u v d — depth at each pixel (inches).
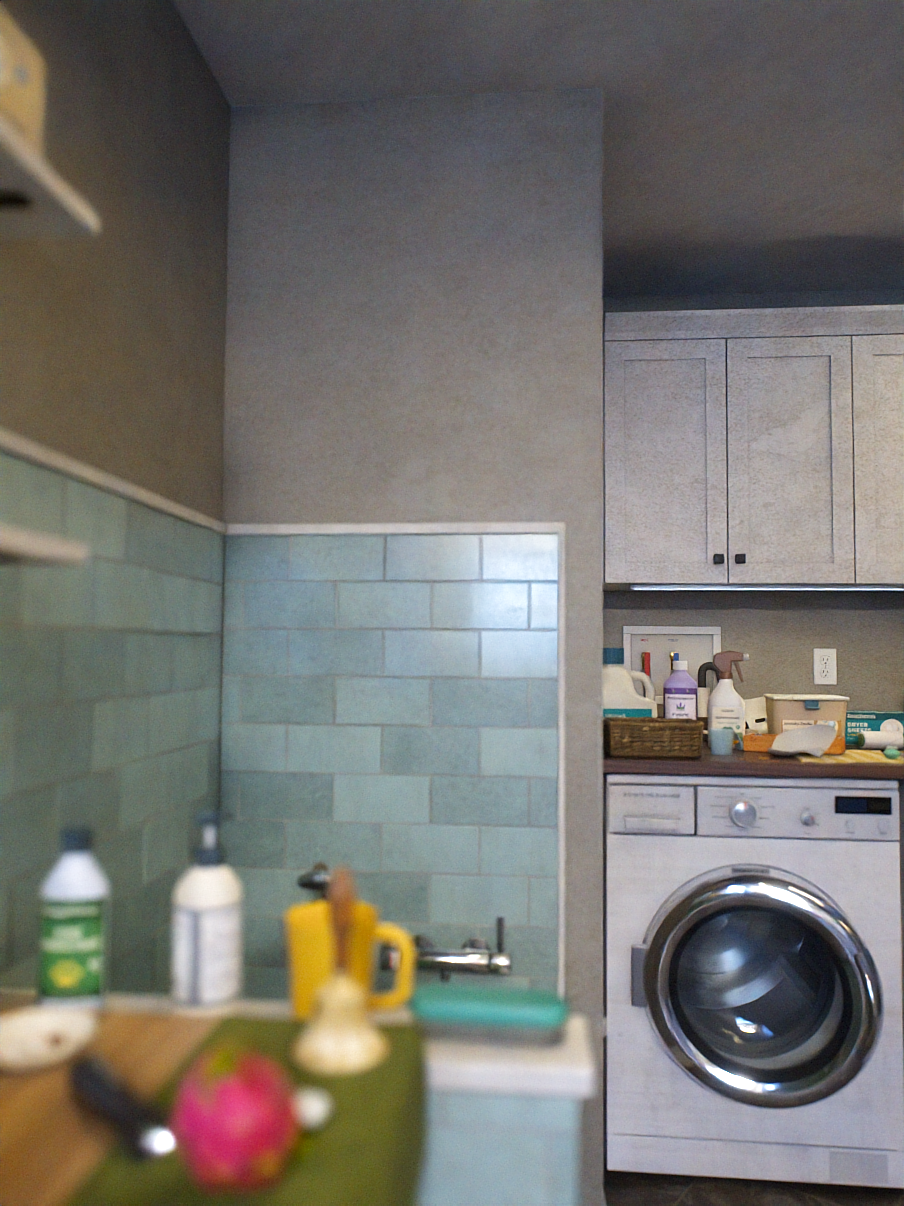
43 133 48.58
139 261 60.56
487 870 72.89
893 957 85.02
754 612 116.44
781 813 86.43
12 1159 25.30
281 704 75.20
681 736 88.84
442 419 75.59
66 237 51.02
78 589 51.73
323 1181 24.06
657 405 106.40
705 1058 83.04
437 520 75.18
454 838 73.27
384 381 76.23
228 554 76.32
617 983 87.25
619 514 105.84
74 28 51.84
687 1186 85.47
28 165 31.94
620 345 106.88
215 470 75.34
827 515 103.91
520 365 75.21
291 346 77.16
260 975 74.17
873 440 103.56
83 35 52.89
